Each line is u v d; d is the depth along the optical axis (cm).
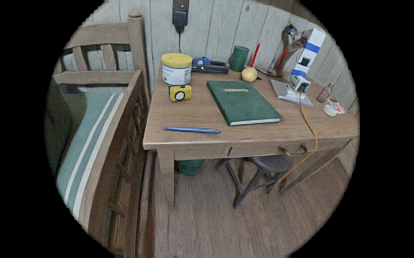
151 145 29.5
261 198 96.5
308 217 87.8
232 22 60.8
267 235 78.5
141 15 49.8
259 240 76.1
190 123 35.3
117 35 52.6
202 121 36.5
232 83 51.1
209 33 63.3
